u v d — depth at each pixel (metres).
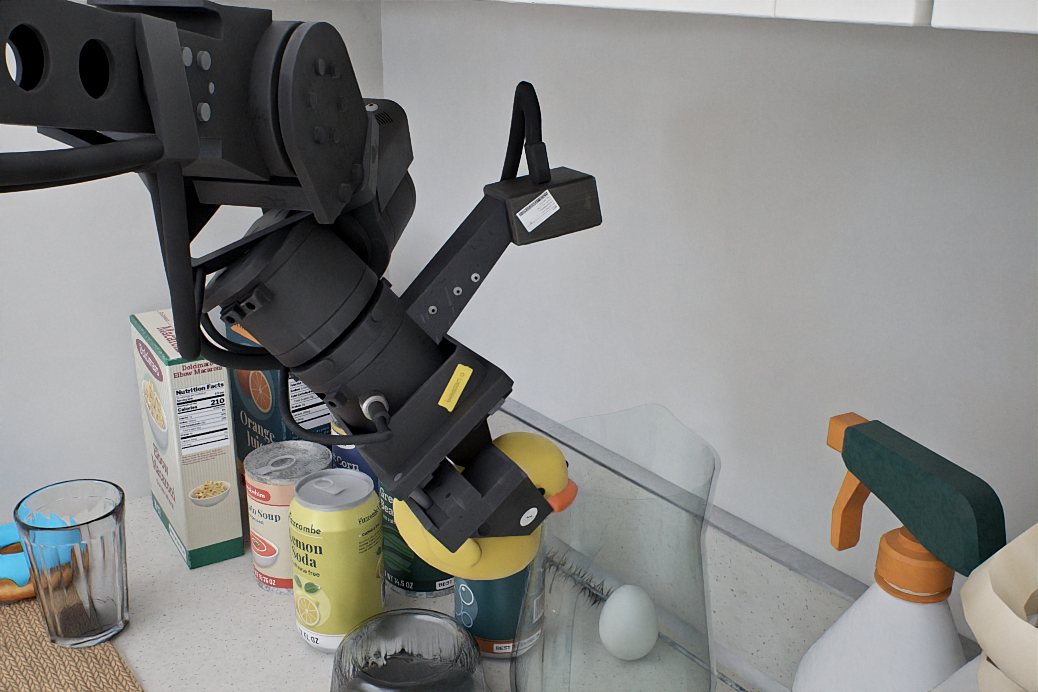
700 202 0.697
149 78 0.294
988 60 0.523
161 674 0.717
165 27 0.303
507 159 0.477
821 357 0.644
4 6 0.243
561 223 0.454
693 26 0.671
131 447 0.935
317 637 0.730
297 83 0.360
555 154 0.807
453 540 0.424
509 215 0.447
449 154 0.924
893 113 0.571
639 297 0.765
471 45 0.864
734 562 0.716
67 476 0.906
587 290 0.810
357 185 0.421
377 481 0.851
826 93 0.602
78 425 0.899
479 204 0.474
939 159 0.555
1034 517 0.554
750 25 0.635
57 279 0.853
